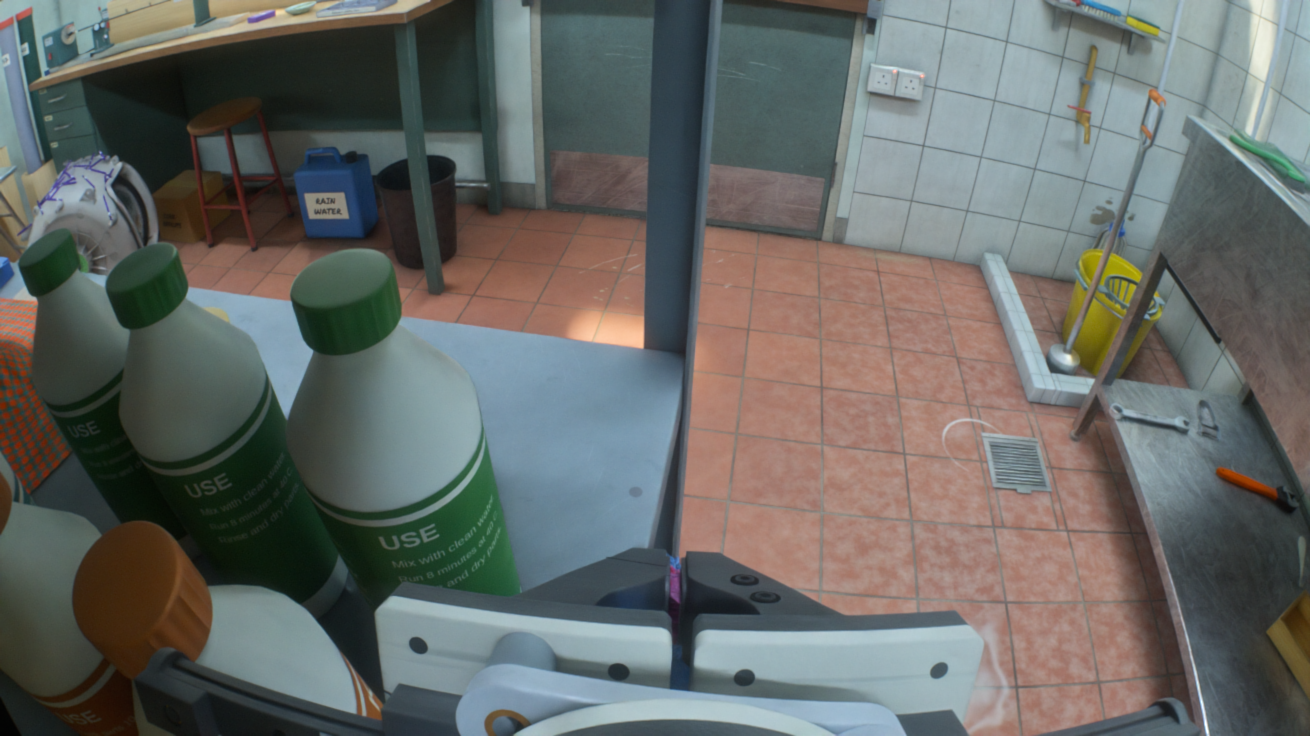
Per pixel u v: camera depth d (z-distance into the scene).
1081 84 1.804
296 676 0.128
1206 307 1.031
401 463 0.192
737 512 1.411
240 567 0.239
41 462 0.316
